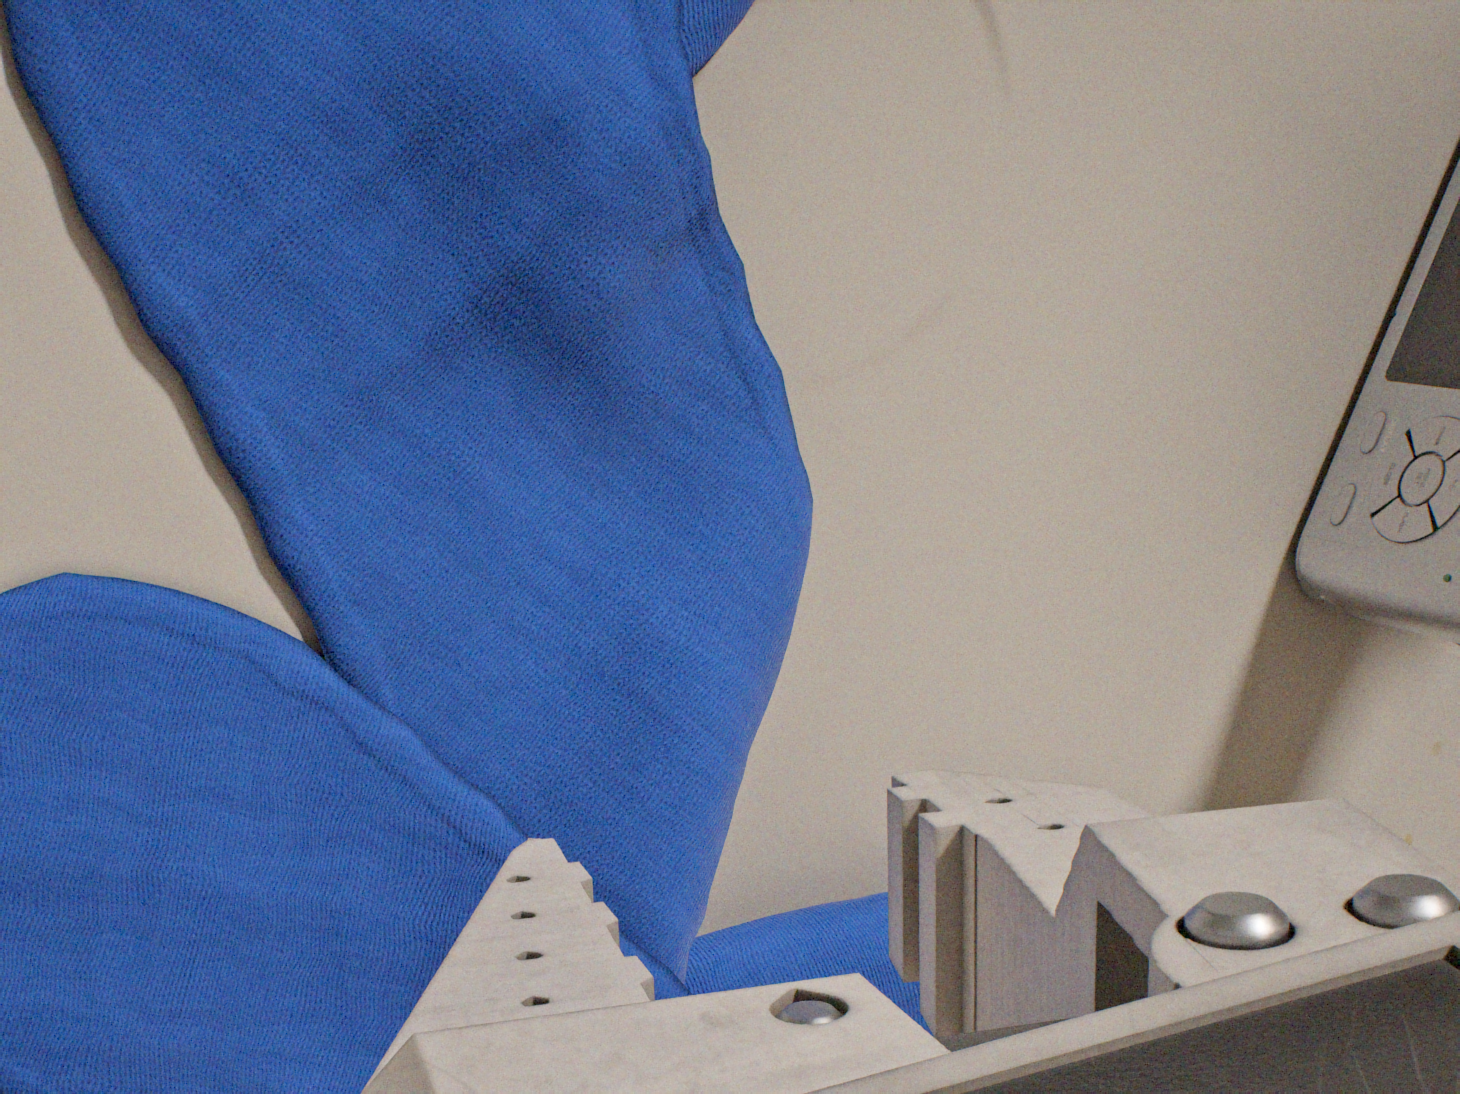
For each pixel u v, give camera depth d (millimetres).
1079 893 151
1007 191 310
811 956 317
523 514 293
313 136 268
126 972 290
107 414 273
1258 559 343
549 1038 131
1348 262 334
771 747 320
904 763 329
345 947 300
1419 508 323
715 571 297
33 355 268
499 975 162
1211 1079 89
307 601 287
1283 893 136
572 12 271
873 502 316
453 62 269
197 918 291
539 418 290
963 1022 192
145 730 282
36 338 267
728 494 297
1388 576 326
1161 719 344
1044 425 322
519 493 292
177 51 262
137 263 266
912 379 313
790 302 303
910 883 199
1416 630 331
